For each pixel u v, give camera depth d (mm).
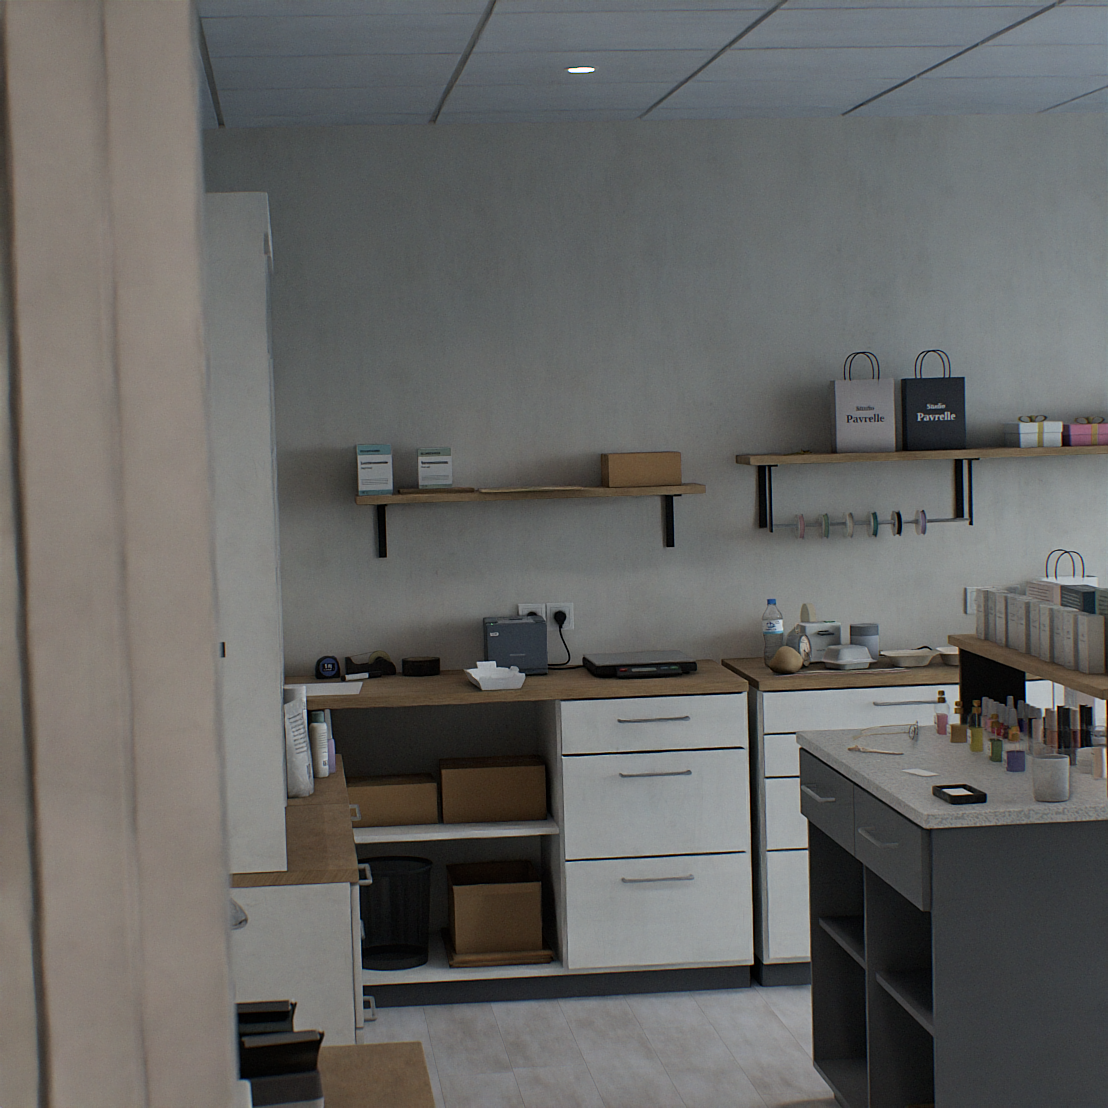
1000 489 7802
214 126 7434
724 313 7678
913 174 7712
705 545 7716
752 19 5609
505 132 7574
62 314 1237
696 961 7162
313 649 7610
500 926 7248
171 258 1272
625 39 5869
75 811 1253
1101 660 5158
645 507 7689
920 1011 5116
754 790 7257
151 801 1288
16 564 1254
